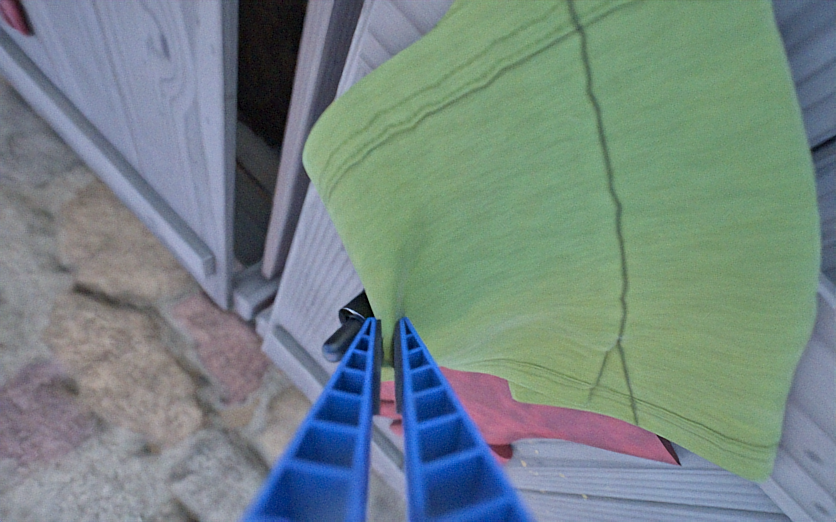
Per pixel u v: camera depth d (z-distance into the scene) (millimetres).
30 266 547
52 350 513
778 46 72
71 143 549
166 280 628
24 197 585
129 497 488
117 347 544
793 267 81
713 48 75
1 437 441
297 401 638
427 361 88
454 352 135
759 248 83
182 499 516
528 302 116
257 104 678
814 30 78
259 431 596
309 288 319
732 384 106
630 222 94
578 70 89
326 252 263
